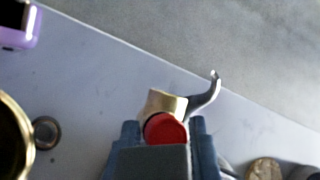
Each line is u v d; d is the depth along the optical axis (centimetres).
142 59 45.8
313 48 167.1
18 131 25.8
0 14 23.7
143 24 128.5
